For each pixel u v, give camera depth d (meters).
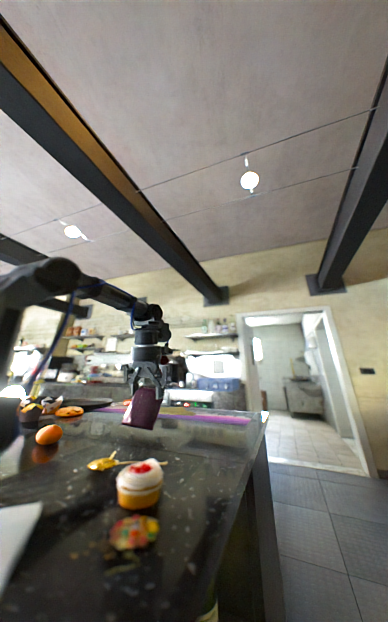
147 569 0.203
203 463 0.438
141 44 1.209
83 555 0.218
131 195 1.331
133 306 0.498
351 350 2.343
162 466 0.422
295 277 2.900
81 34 1.175
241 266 3.283
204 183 2.101
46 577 0.195
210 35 1.174
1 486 0.345
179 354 3.074
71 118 0.965
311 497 1.601
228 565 0.506
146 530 0.243
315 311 2.664
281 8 1.085
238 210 2.450
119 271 3.987
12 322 0.269
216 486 0.351
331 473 1.983
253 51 1.232
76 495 0.322
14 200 2.332
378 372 2.185
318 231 2.805
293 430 3.425
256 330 6.199
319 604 0.865
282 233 2.851
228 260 3.416
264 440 0.873
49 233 2.892
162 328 0.608
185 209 2.442
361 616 0.824
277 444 2.760
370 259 2.638
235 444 0.553
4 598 0.177
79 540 0.237
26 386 0.246
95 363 2.895
